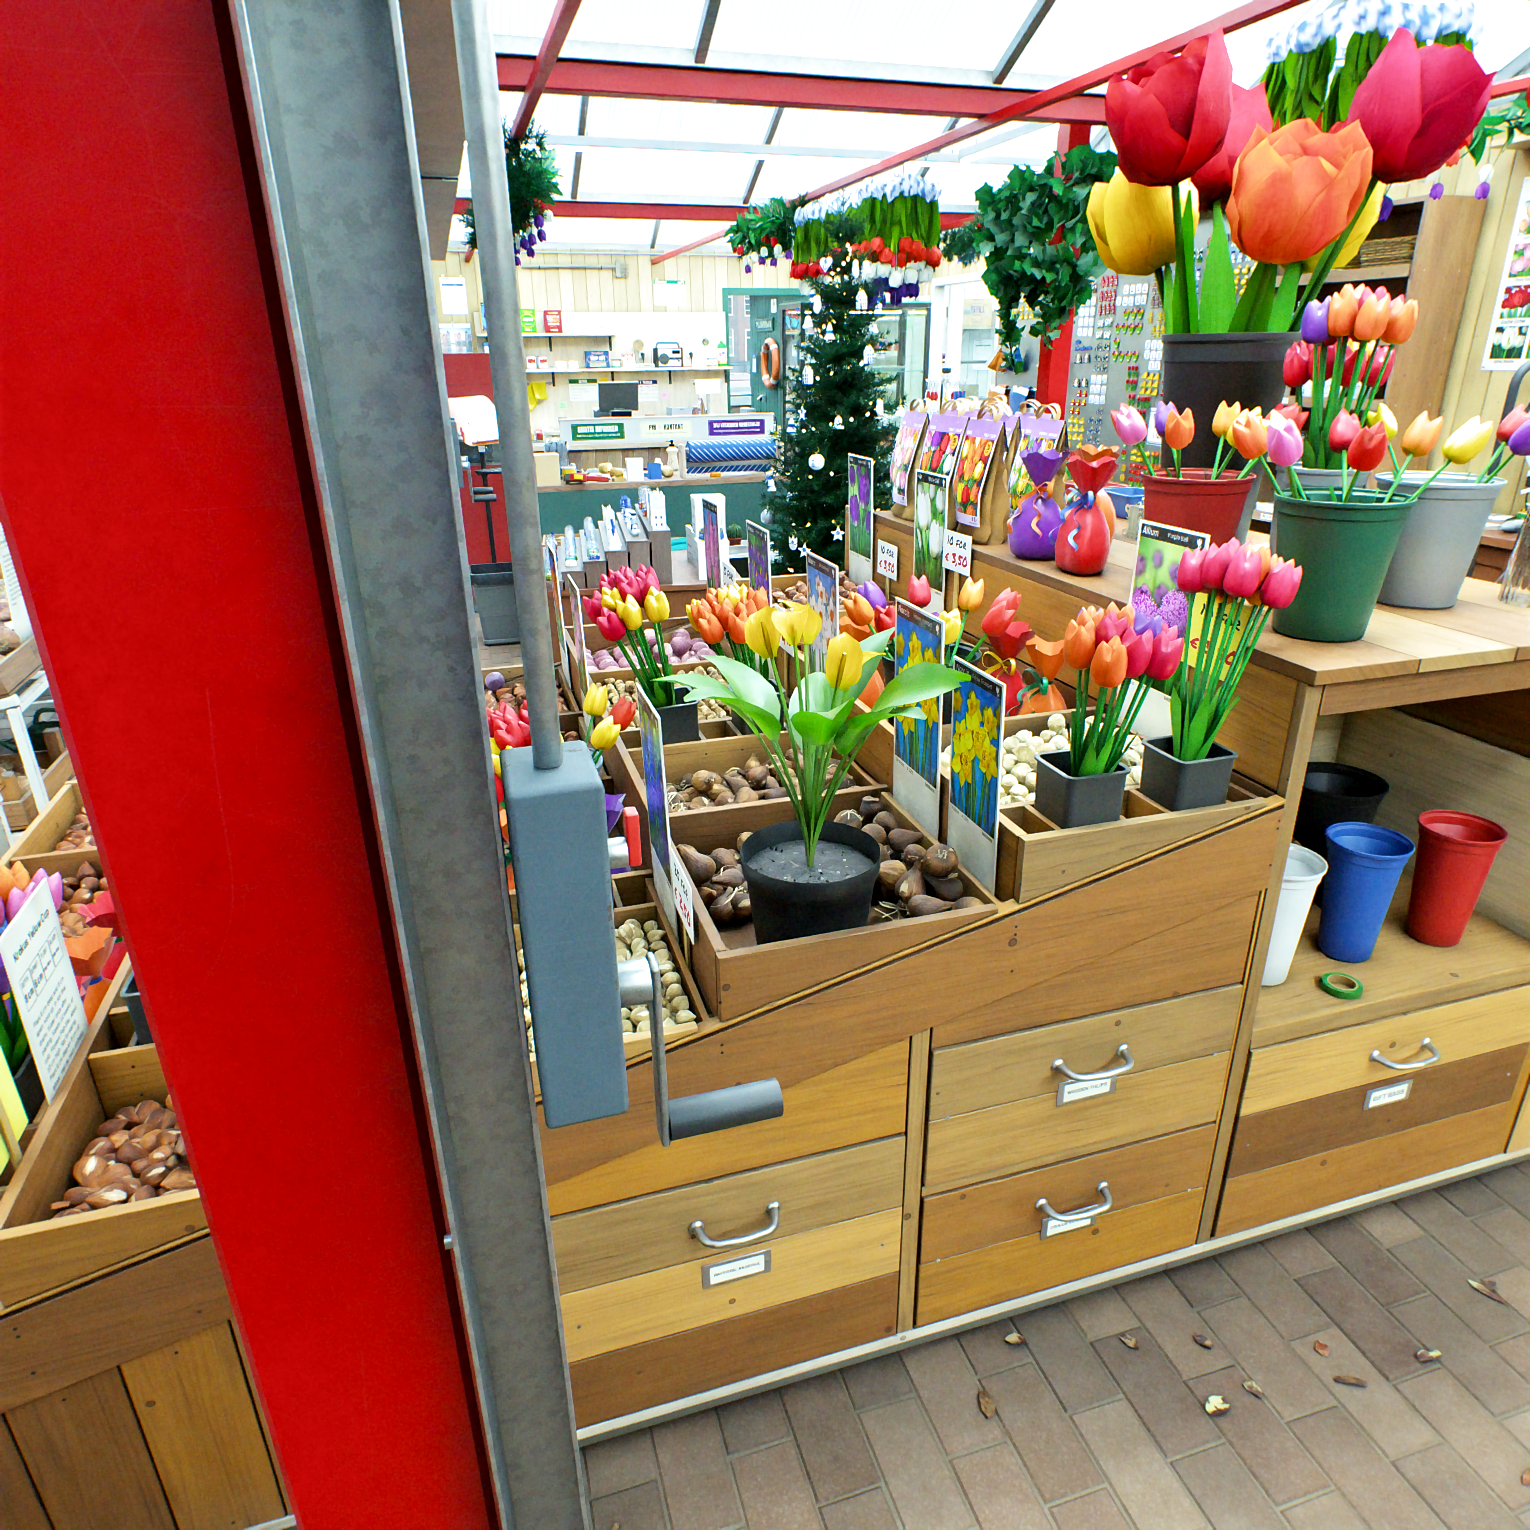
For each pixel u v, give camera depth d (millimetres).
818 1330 1529
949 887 1430
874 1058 1372
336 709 562
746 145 5758
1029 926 1365
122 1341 1177
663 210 6463
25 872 1355
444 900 640
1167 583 1604
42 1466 1210
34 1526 1238
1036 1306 1767
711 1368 1489
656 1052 638
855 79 3530
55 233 452
